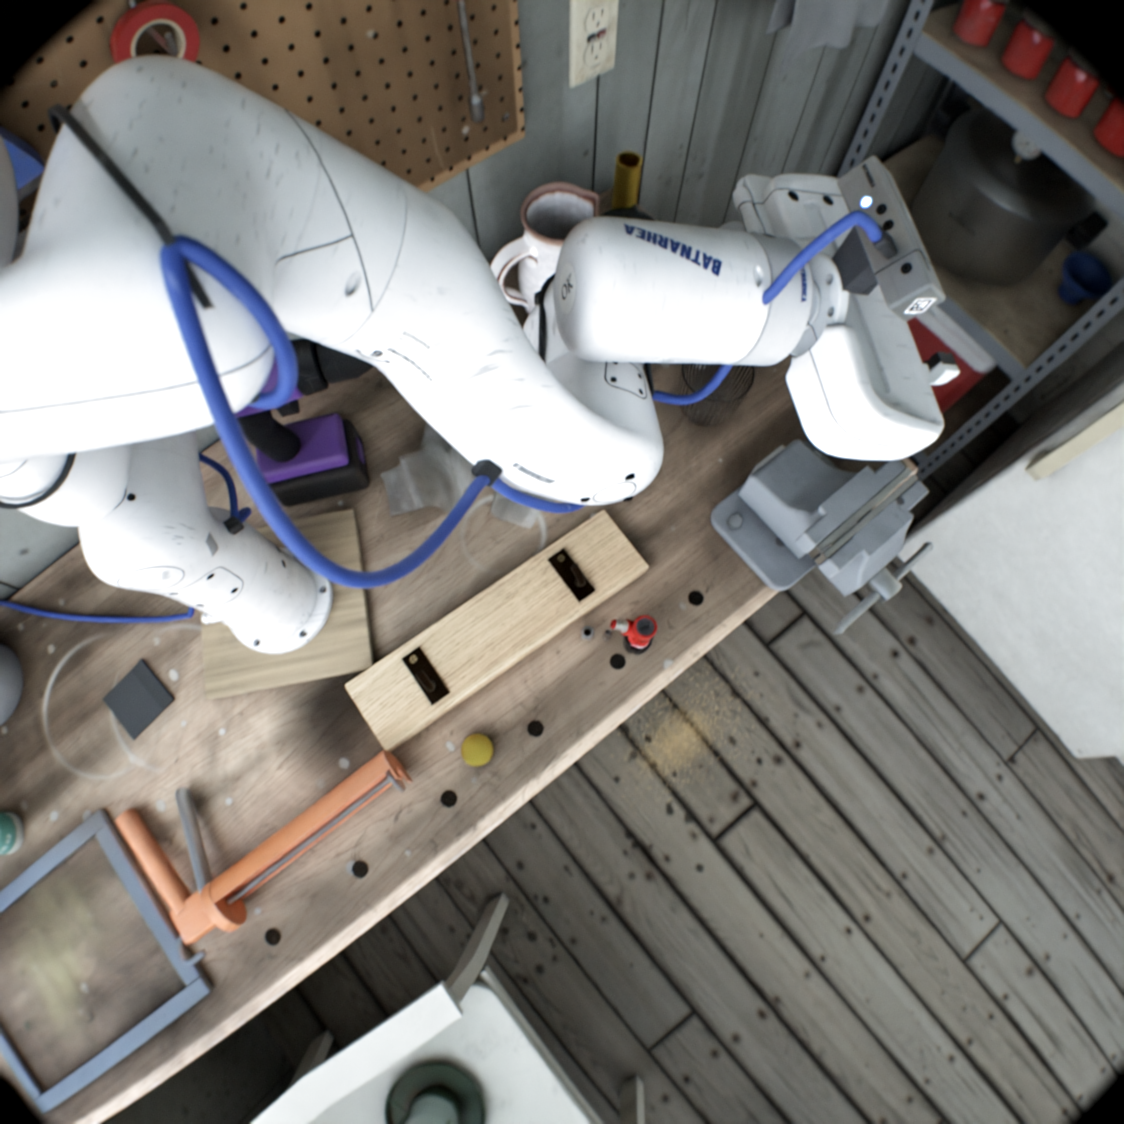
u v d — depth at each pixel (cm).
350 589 74.8
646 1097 134.8
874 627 163.6
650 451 37.5
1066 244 135.3
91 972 64.1
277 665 72.4
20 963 63.2
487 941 117.4
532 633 72.4
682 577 76.0
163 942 64.2
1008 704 157.8
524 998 141.0
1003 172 109.9
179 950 61.9
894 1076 134.6
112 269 16.8
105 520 43.8
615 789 153.4
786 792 152.9
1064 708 135.5
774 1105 133.6
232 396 21.6
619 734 156.8
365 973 142.4
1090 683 124.1
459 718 71.8
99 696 72.6
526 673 73.1
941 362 40.4
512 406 31.4
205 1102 105.8
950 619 164.0
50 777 69.9
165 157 18.1
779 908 145.7
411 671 71.1
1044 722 156.3
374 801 69.4
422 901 146.9
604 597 73.5
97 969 64.2
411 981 142.0
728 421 81.6
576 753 70.7
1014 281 128.6
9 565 72.6
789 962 142.4
